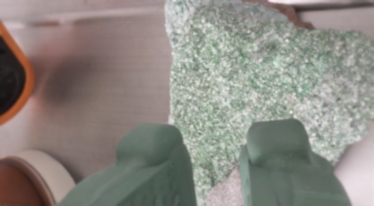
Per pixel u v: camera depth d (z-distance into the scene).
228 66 0.166
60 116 0.255
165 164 0.123
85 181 0.122
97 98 0.240
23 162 0.243
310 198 0.100
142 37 0.221
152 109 0.221
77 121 0.249
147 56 0.220
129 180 0.117
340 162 0.176
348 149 0.174
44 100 0.261
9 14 0.271
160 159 0.124
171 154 0.126
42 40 0.258
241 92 0.165
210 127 0.177
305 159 0.113
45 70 0.258
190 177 0.131
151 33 0.218
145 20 0.219
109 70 0.234
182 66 0.179
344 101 0.145
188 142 0.181
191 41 0.175
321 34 0.153
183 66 0.178
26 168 0.240
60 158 0.258
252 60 0.161
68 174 0.250
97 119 0.241
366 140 0.170
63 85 0.252
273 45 0.158
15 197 0.223
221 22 0.170
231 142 0.169
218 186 0.169
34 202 0.230
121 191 0.111
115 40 0.230
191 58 0.176
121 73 0.230
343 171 0.176
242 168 0.122
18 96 0.259
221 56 0.169
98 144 0.242
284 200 0.098
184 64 0.178
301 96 0.154
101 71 0.237
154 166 0.123
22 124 0.273
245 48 0.164
